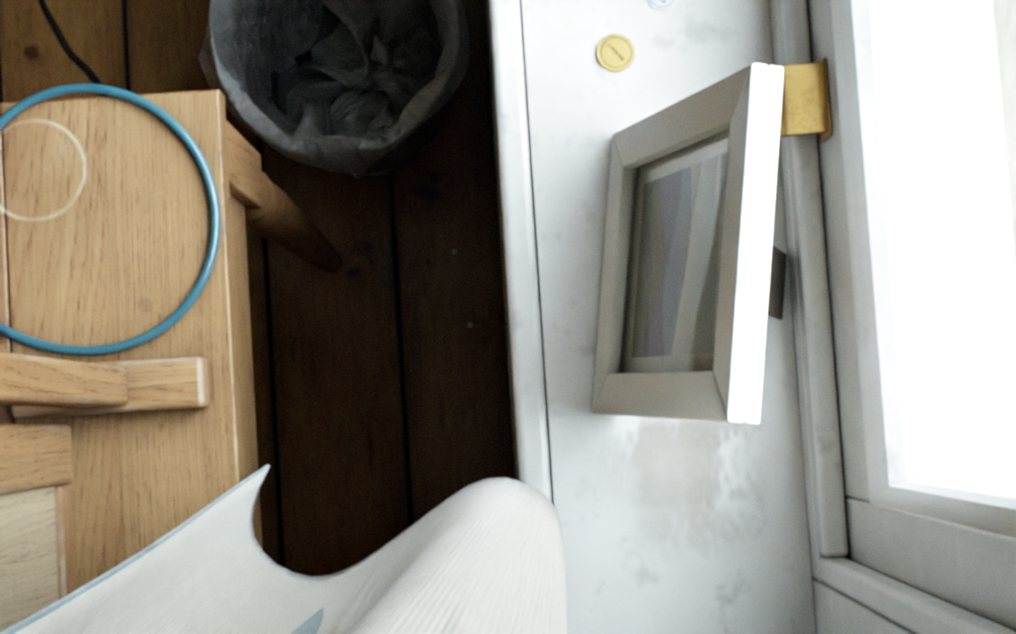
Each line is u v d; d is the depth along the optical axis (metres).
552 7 0.938
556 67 0.936
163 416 0.974
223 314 0.978
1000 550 0.600
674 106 0.826
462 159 1.740
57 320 0.979
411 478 1.718
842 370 0.871
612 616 0.915
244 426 1.058
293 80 1.743
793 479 0.919
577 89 0.935
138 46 1.750
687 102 0.807
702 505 0.919
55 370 0.805
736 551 0.917
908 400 0.815
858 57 0.828
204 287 0.979
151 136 0.985
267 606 0.785
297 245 1.409
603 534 0.918
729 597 0.915
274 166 1.741
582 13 0.938
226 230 0.983
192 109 0.986
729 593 0.916
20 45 1.751
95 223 0.982
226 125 1.012
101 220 0.982
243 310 1.083
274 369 1.727
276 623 0.755
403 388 1.728
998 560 0.603
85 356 0.977
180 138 0.982
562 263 0.928
